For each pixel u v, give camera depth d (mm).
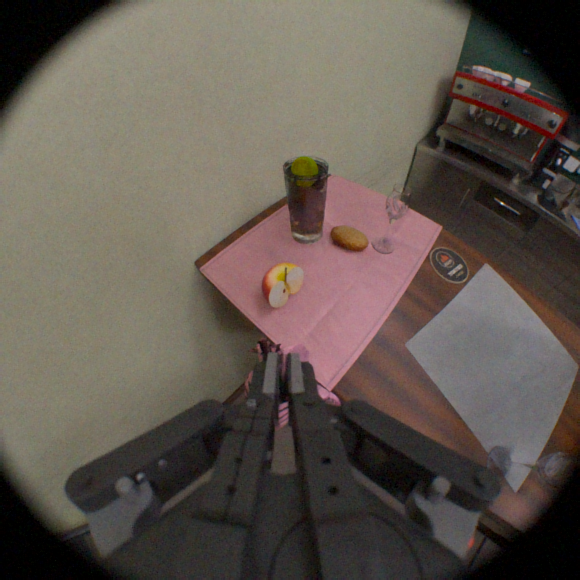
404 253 406
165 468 51
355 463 68
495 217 997
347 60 375
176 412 785
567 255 729
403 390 276
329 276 389
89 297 300
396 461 53
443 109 1128
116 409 489
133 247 326
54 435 335
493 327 304
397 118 730
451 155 994
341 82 415
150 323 449
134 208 290
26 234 176
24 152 131
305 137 467
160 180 296
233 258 430
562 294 846
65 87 126
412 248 411
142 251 344
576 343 252
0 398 204
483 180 925
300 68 323
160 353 529
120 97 178
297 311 358
